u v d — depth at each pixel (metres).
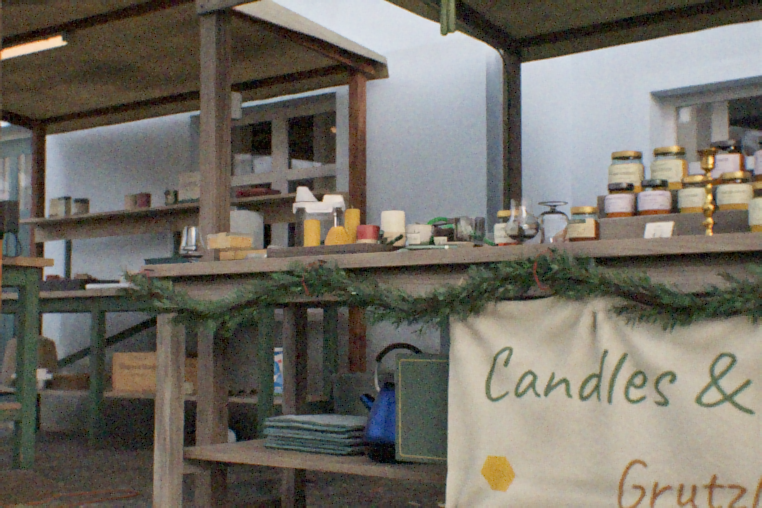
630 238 2.428
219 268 2.953
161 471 3.096
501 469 2.347
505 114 5.325
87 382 6.344
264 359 5.335
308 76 6.102
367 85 6.012
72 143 7.555
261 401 5.331
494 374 2.387
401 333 5.780
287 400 3.498
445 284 2.555
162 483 3.090
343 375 5.159
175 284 3.115
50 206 7.165
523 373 2.325
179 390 3.125
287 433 3.129
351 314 5.728
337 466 2.790
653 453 2.142
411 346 2.851
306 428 3.072
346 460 2.861
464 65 5.631
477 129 5.561
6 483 4.220
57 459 5.692
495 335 2.396
